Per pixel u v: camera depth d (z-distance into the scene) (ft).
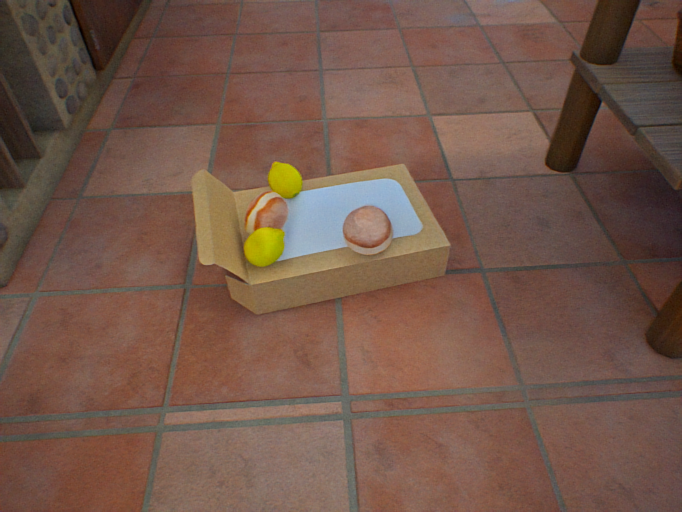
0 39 3.372
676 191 3.727
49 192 3.698
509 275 3.174
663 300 3.026
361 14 6.037
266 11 6.121
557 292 3.077
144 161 4.043
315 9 6.172
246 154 4.094
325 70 5.087
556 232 3.437
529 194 3.714
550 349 2.800
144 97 4.733
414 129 4.324
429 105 4.590
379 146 4.154
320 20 5.923
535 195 3.706
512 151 4.090
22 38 3.376
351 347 2.819
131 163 4.027
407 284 3.133
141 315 2.985
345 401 2.605
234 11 6.127
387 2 6.288
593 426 2.494
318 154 4.086
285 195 3.175
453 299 3.049
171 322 2.948
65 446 2.447
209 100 4.689
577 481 2.314
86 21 4.149
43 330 2.919
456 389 2.646
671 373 2.693
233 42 5.554
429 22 5.854
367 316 2.966
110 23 4.639
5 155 3.209
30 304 3.061
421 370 2.716
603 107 4.555
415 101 4.637
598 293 3.069
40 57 3.552
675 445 2.425
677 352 2.707
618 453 2.401
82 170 3.969
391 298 3.058
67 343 2.855
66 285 3.151
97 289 3.138
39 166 3.585
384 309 3.001
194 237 3.448
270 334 2.886
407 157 4.047
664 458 2.383
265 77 4.979
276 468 2.366
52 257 3.331
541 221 3.513
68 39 3.974
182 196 3.739
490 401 2.588
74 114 4.007
